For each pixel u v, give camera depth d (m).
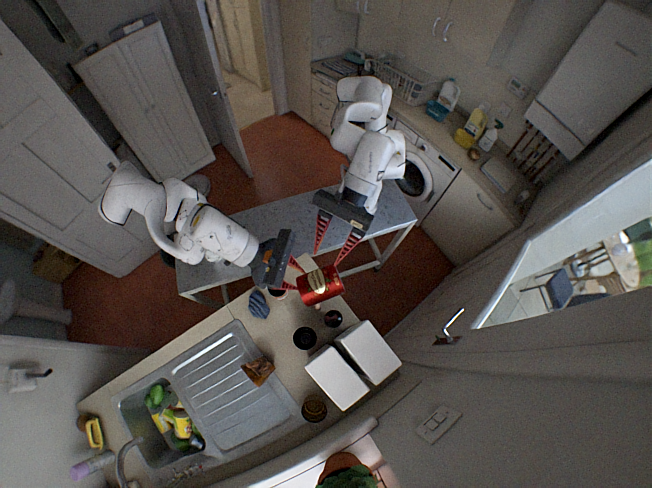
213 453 0.565
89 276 1.735
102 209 0.366
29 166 0.546
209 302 1.166
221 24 2.375
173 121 1.610
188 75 1.539
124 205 0.406
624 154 0.296
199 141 1.988
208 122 2.135
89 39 0.694
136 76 1.041
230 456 0.567
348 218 0.427
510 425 0.185
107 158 0.933
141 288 1.723
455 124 1.344
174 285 1.752
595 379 0.118
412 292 1.759
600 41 0.286
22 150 0.476
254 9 1.737
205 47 0.970
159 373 0.685
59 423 0.411
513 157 1.217
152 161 1.764
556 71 0.509
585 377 0.131
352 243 0.518
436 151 1.320
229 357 0.743
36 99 0.411
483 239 1.340
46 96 0.435
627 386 0.081
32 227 0.747
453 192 1.384
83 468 0.327
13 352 0.380
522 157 1.151
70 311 1.538
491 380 0.316
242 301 0.829
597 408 0.096
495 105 1.107
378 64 1.404
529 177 1.171
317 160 2.324
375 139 0.401
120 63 0.874
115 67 0.872
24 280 1.120
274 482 0.394
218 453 0.568
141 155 1.617
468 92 1.228
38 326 1.102
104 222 1.214
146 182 0.409
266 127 2.578
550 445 0.111
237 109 2.794
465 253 1.575
